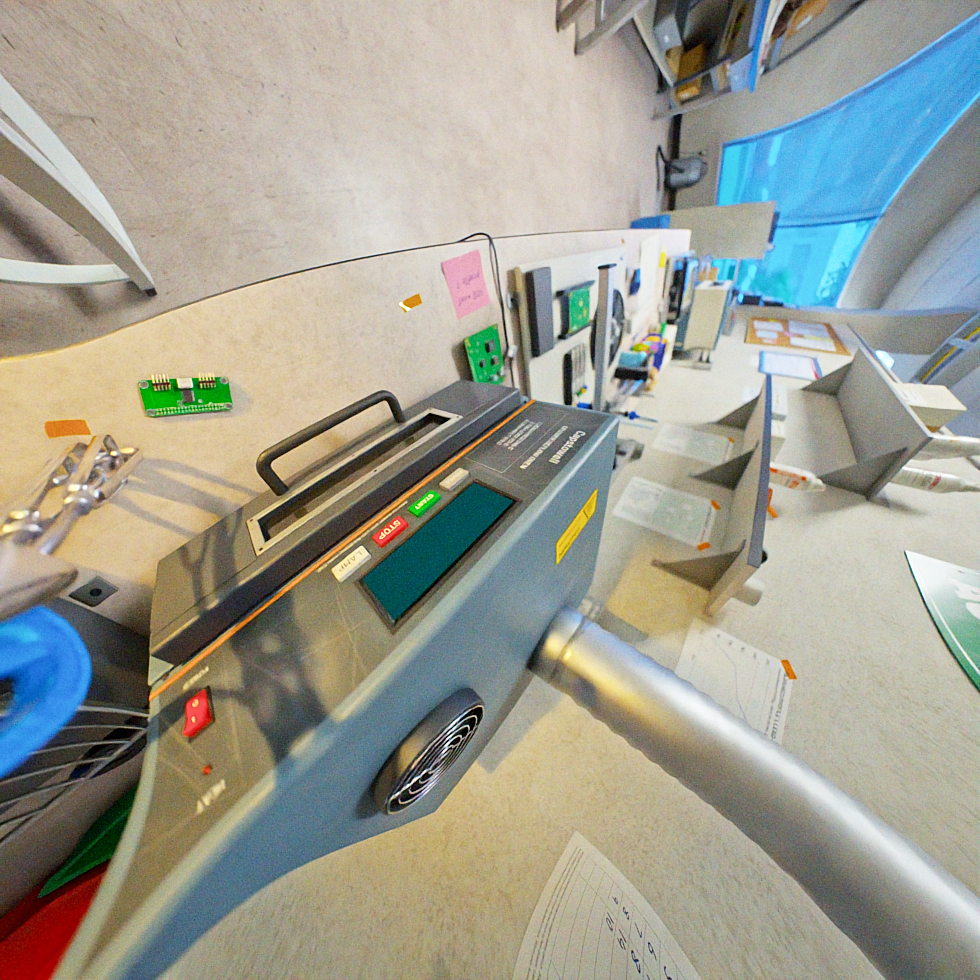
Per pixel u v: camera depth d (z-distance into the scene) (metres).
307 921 0.307
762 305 2.241
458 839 0.364
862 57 1.831
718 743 0.216
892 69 1.804
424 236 1.128
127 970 0.067
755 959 0.250
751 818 0.185
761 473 0.580
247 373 0.227
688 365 1.633
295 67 0.608
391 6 0.697
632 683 0.268
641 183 2.481
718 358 1.646
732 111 2.293
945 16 1.699
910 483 0.595
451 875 0.327
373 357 0.311
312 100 0.666
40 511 0.145
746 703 0.427
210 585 0.158
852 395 0.929
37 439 0.137
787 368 1.383
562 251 0.505
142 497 0.192
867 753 0.329
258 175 0.664
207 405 0.210
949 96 1.760
